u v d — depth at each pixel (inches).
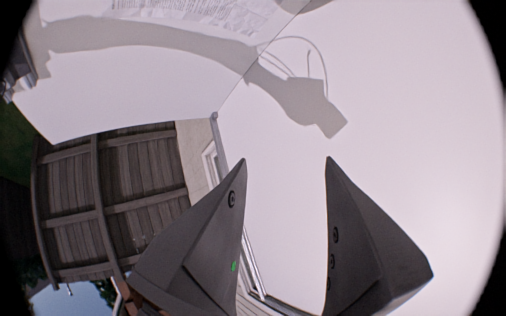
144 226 55.03
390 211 8.64
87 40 5.07
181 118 26.40
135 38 8.65
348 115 11.04
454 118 3.15
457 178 3.24
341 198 2.35
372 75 8.48
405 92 6.54
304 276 17.19
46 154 24.05
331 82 11.63
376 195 9.74
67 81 6.08
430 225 5.25
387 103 8.03
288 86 15.56
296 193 17.05
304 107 14.51
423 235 5.72
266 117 19.10
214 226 2.21
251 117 21.45
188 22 10.11
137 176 58.88
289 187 17.80
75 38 3.83
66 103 7.77
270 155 19.60
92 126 14.49
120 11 5.39
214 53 15.28
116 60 9.27
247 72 20.53
